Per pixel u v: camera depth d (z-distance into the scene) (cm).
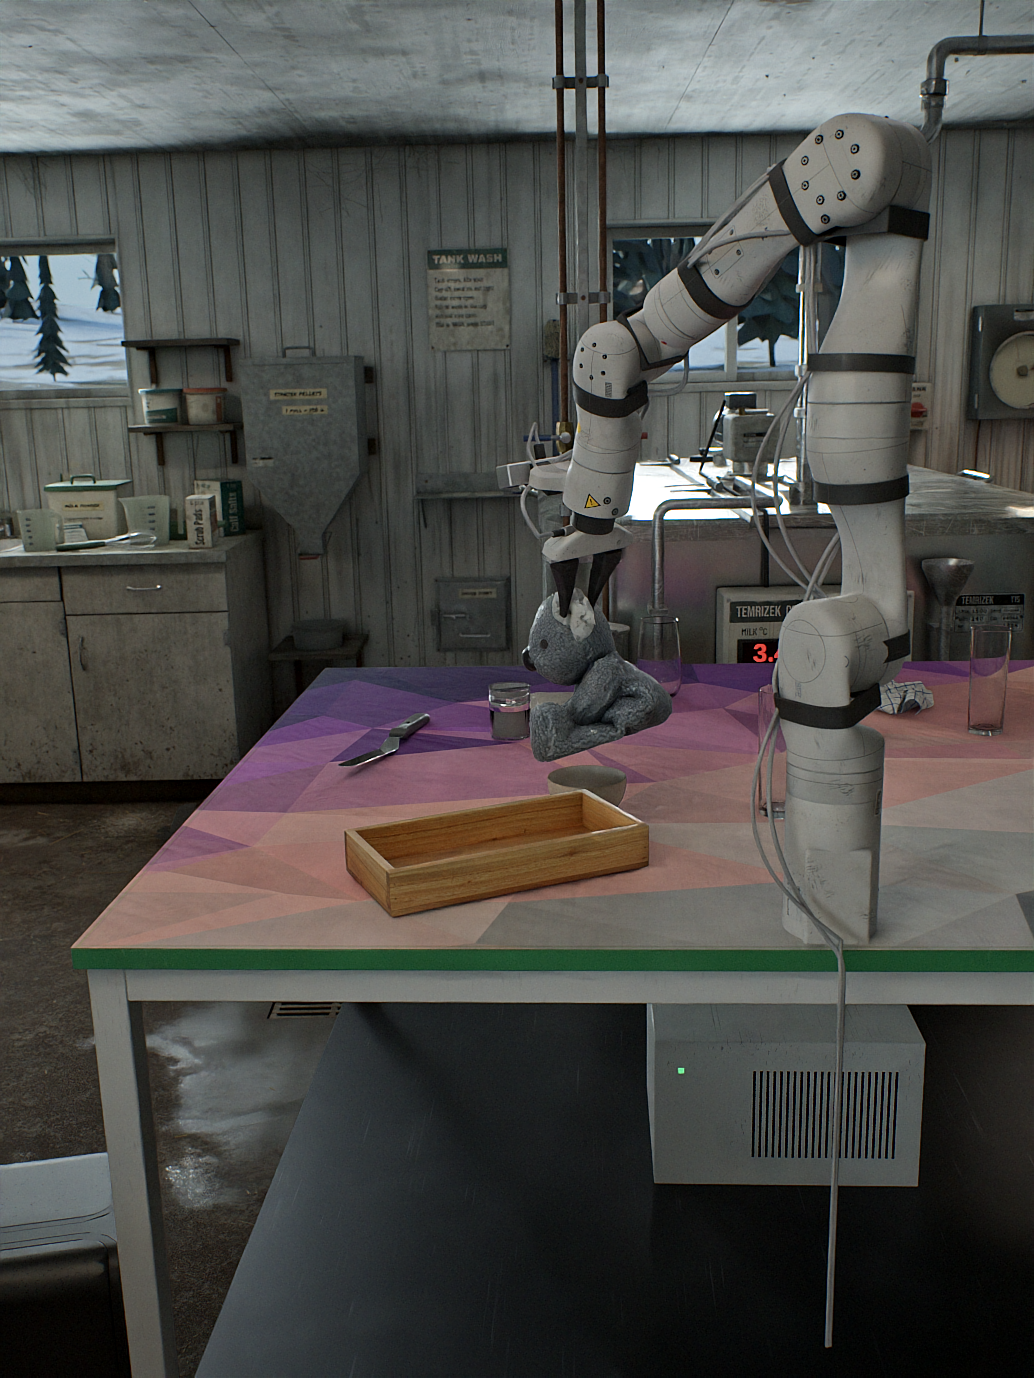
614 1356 169.0
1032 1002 128.7
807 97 408.2
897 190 112.8
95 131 433.6
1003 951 126.6
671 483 364.6
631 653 286.9
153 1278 142.1
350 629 518.6
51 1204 158.3
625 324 135.2
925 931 131.2
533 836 157.8
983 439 497.7
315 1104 229.8
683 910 137.8
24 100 384.2
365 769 190.4
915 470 389.4
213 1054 295.1
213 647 456.3
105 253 499.9
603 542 149.8
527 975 131.2
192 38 320.5
